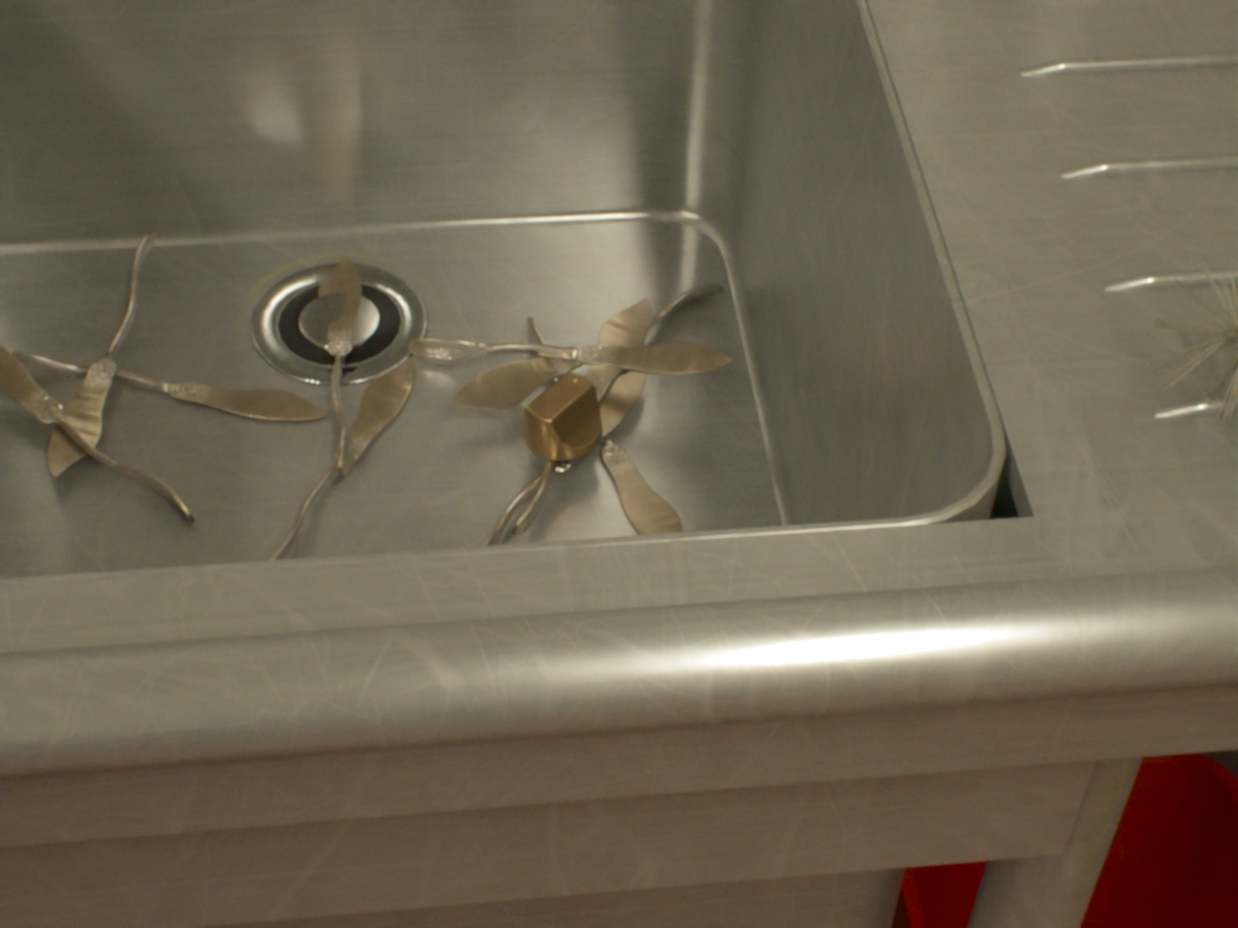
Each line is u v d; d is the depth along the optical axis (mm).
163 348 1100
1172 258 719
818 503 962
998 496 1350
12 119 1088
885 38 801
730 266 1155
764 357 1085
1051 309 700
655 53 1102
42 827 588
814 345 948
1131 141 762
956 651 563
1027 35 805
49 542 1008
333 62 1083
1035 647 565
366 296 1131
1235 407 667
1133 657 568
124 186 1128
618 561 620
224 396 1074
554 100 1118
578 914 783
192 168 1124
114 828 593
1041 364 682
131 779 576
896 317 784
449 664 551
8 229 1141
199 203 1143
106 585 608
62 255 1147
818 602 569
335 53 1079
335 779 587
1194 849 1176
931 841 679
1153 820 1182
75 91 1079
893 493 808
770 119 1024
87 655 550
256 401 1072
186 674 545
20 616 600
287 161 1128
